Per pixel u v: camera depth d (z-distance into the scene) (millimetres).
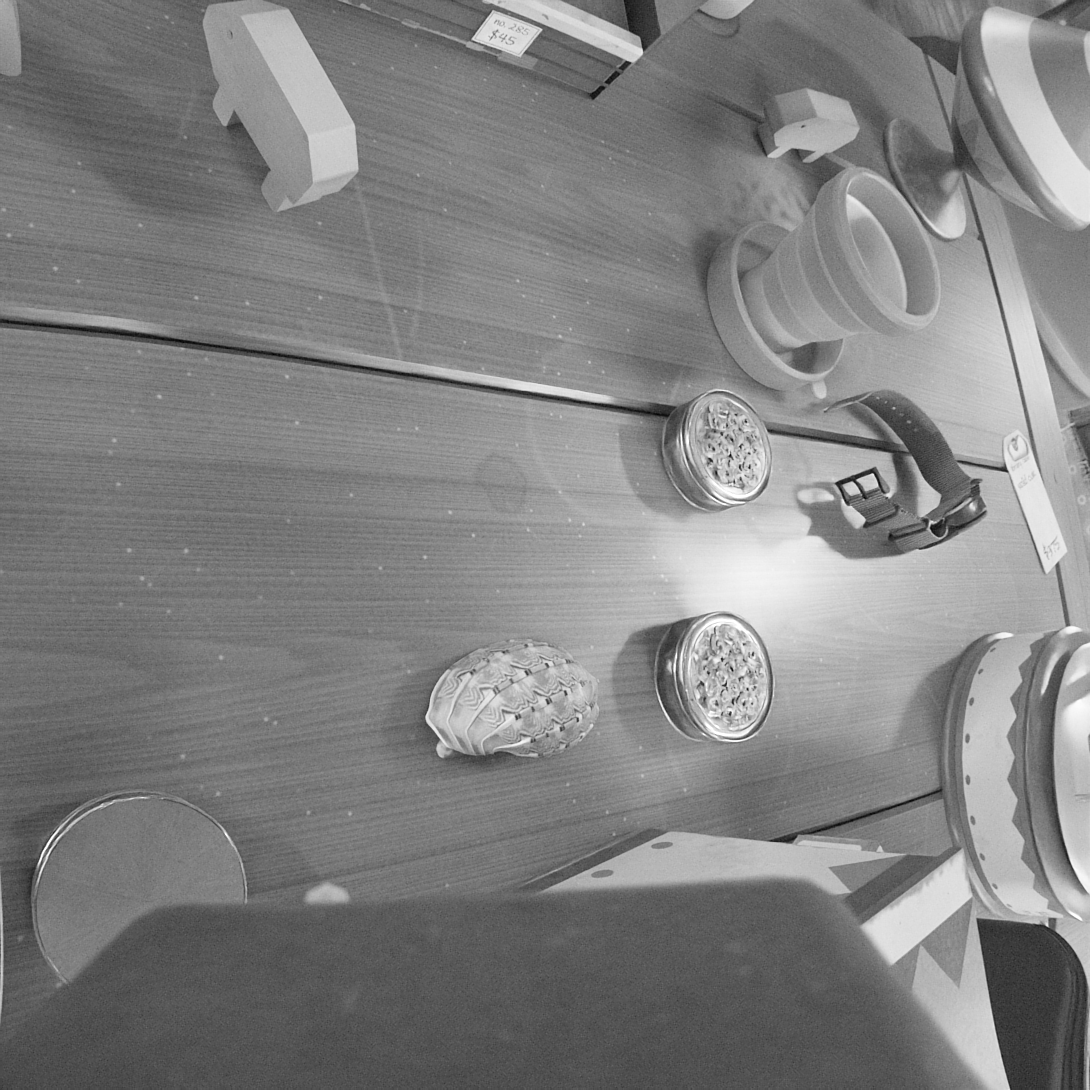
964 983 197
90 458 224
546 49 342
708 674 320
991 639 482
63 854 183
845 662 402
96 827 189
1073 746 406
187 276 250
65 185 231
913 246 385
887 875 208
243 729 234
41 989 189
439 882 258
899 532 426
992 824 410
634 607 330
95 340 230
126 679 218
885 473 459
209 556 238
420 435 288
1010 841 403
